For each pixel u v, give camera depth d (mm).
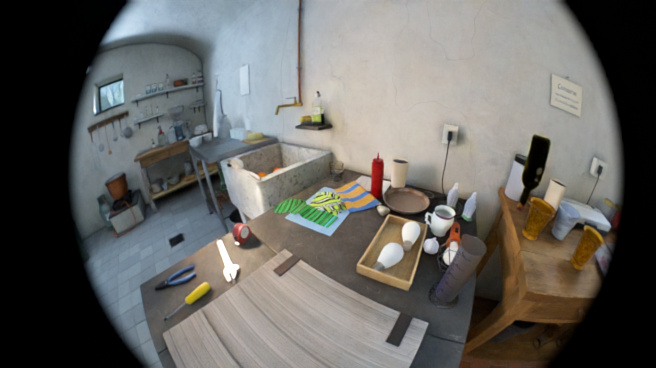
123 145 1293
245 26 1248
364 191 820
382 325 291
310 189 896
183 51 1752
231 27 1346
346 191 855
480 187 723
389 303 358
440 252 496
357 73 883
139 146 1572
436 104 727
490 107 588
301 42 994
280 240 561
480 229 773
